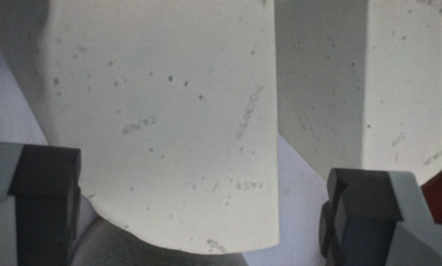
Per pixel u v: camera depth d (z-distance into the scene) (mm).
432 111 232
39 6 175
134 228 207
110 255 328
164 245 215
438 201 400
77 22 173
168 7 180
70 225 140
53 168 135
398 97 224
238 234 224
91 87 182
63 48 174
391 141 231
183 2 181
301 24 241
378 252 136
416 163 241
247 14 190
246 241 227
